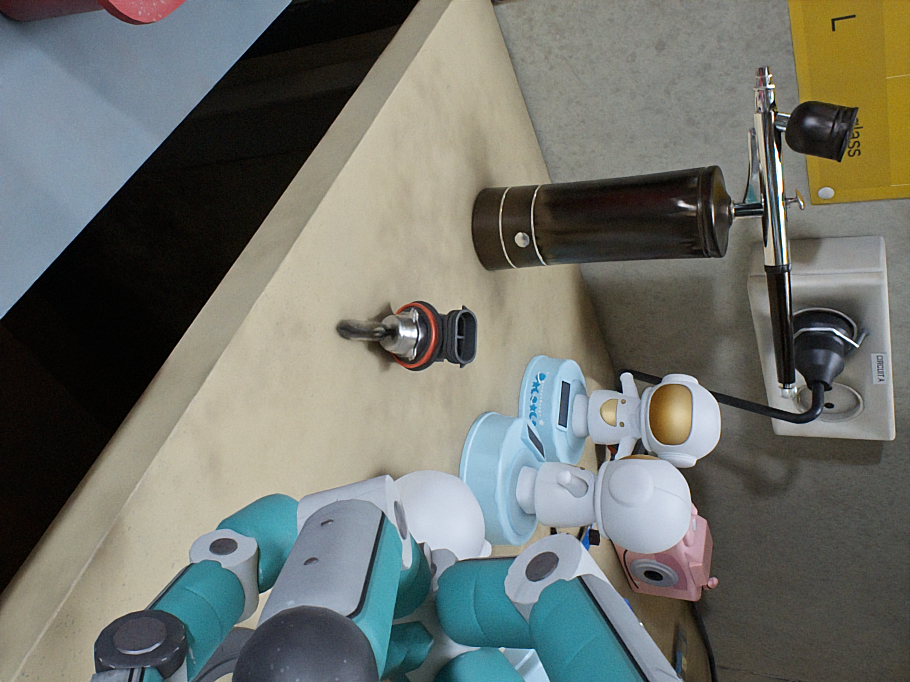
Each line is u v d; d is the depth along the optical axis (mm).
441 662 180
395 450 386
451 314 366
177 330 914
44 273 932
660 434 488
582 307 631
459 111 461
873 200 511
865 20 440
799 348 522
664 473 408
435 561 186
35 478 675
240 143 568
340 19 556
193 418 275
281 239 333
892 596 780
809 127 382
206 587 184
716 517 794
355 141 374
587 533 600
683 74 499
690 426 481
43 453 682
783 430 613
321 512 148
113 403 969
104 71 300
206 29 347
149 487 258
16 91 269
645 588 694
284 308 319
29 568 245
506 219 457
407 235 404
